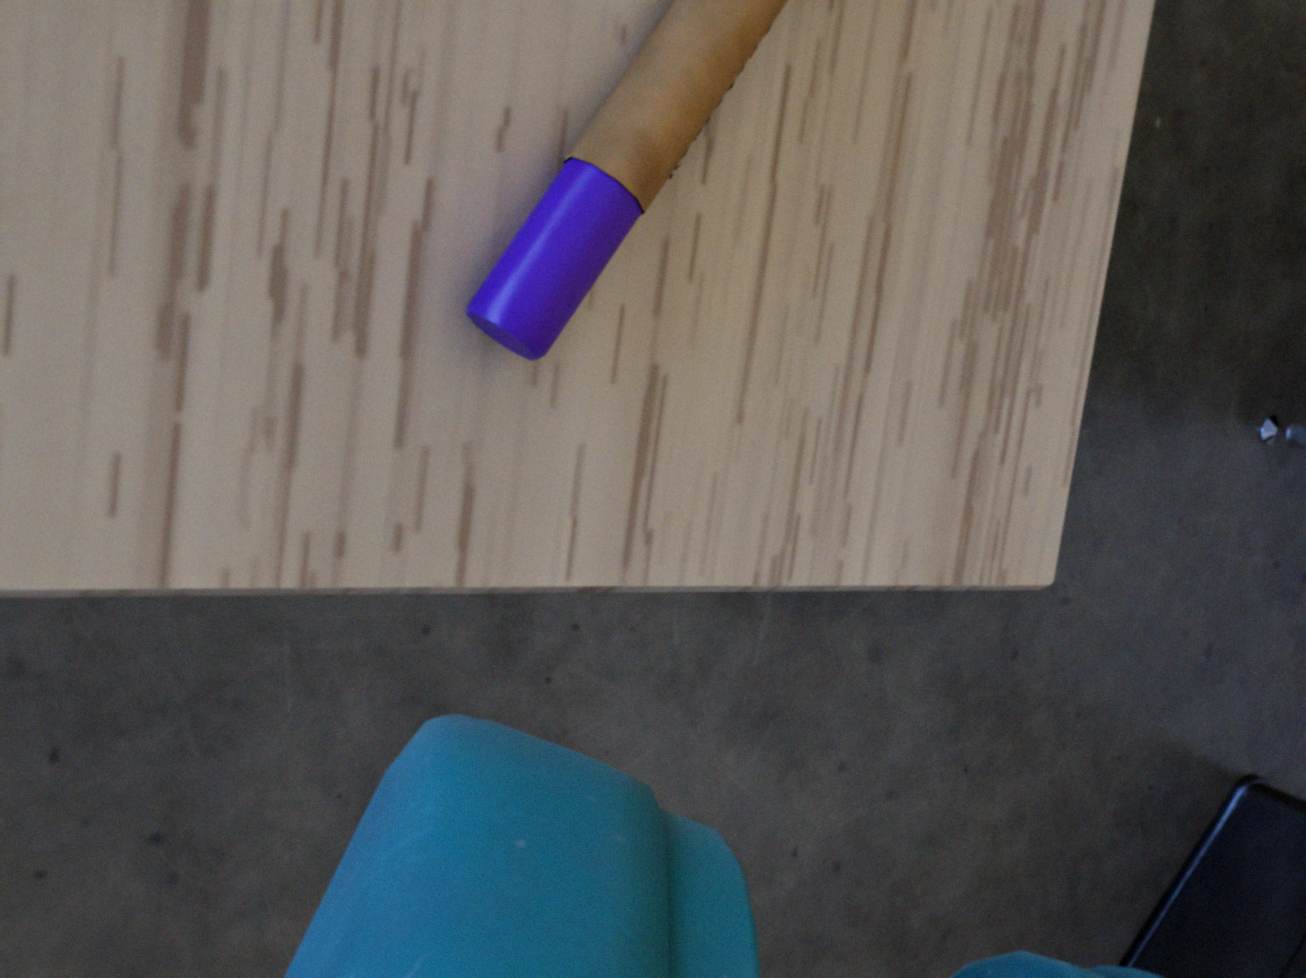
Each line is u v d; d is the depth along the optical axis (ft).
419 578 0.666
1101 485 5.435
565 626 4.428
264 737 4.028
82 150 0.568
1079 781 5.650
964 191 0.780
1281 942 5.641
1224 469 5.747
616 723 4.577
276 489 0.627
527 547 0.690
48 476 0.582
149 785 3.897
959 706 5.278
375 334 0.636
